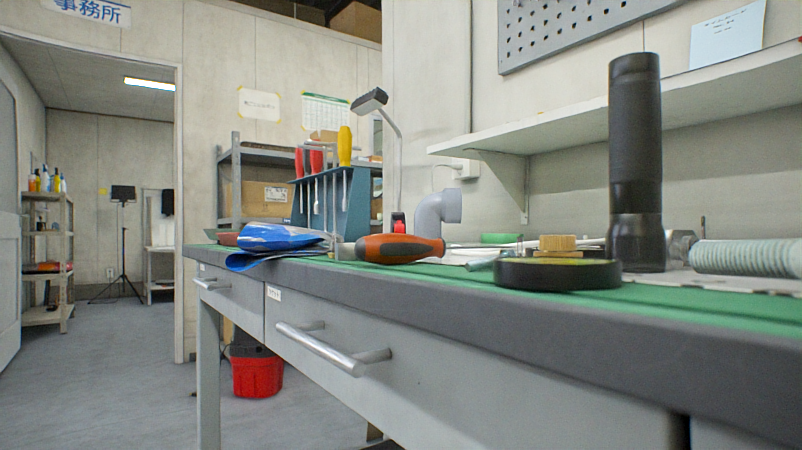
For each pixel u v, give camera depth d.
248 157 2.813
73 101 5.086
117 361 2.869
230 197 2.824
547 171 1.013
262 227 0.505
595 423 0.191
